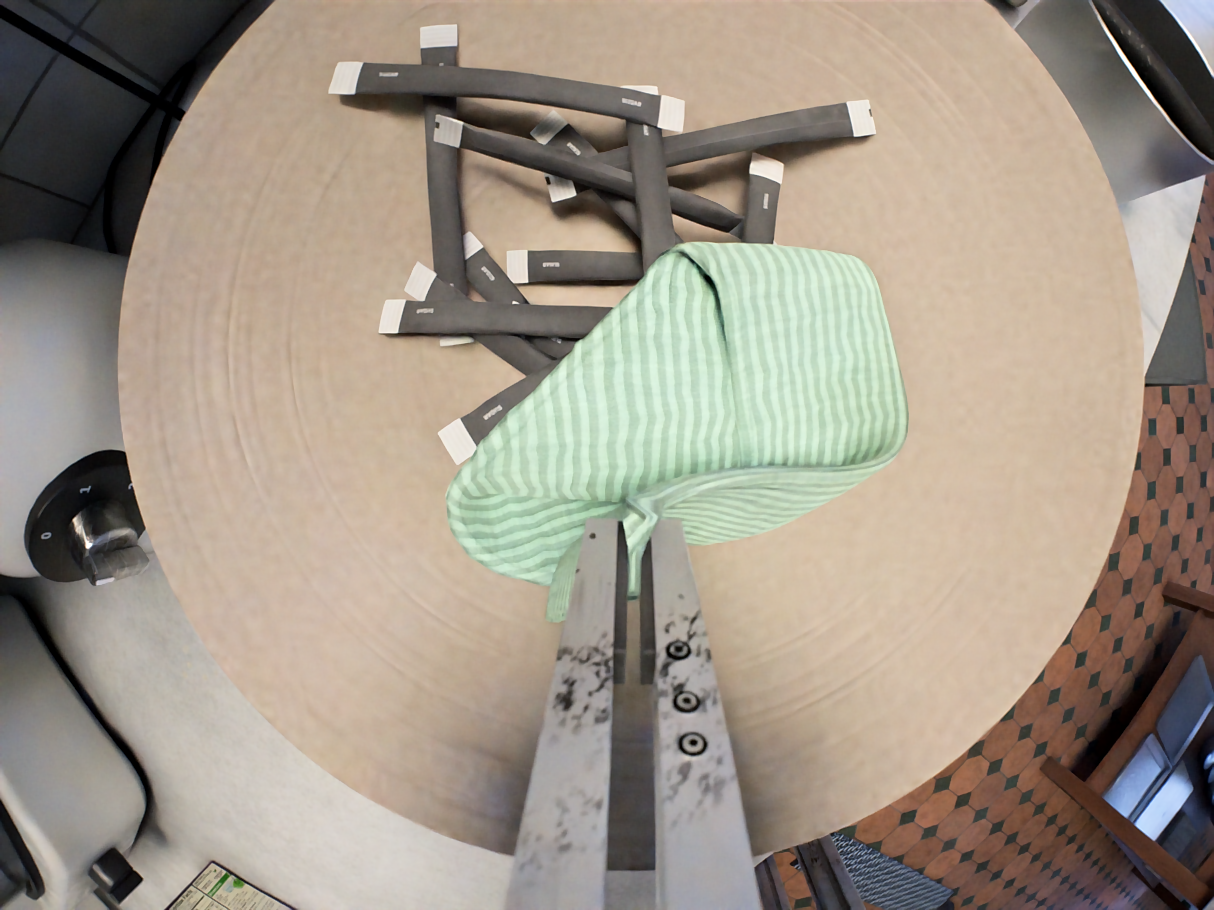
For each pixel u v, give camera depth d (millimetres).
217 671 246
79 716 228
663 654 71
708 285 147
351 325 160
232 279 130
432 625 148
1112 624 1138
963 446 144
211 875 243
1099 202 103
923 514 147
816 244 174
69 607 248
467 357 189
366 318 163
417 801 117
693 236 193
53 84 138
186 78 217
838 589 152
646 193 147
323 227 146
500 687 144
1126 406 106
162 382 118
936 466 148
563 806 51
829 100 145
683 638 74
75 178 202
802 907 1207
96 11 128
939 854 1191
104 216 225
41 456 121
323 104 129
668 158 154
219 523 125
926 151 136
